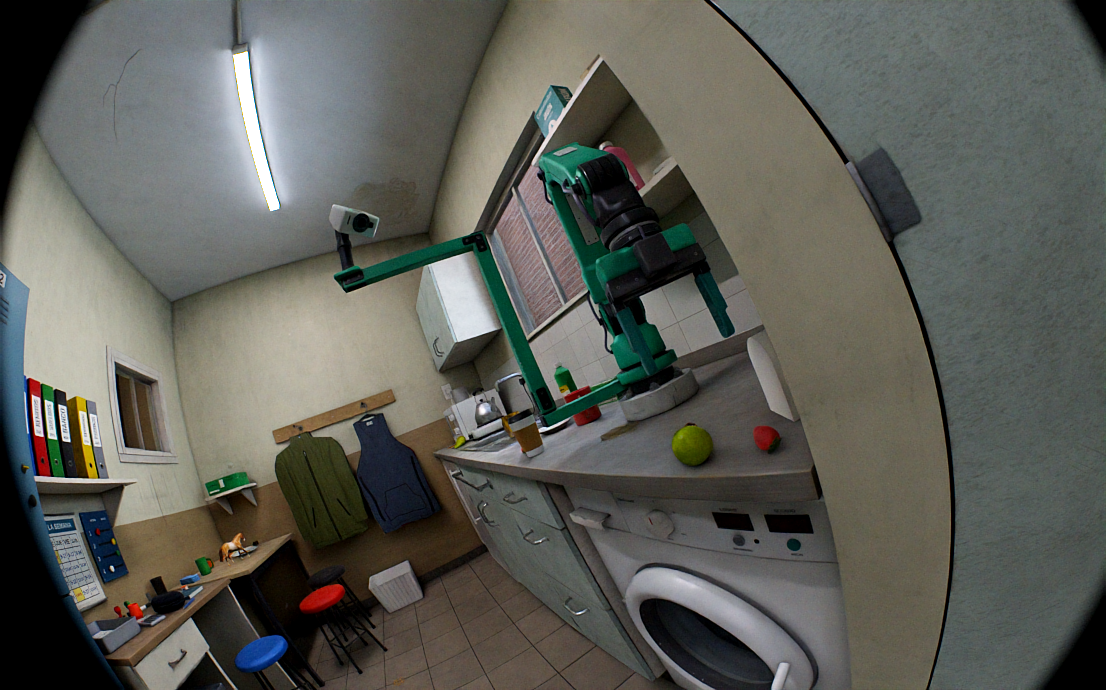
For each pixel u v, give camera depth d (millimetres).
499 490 1013
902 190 121
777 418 330
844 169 144
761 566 334
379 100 1388
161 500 745
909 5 70
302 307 2117
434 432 2387
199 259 1393
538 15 1051
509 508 994
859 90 120
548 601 1126
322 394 2026
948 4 50
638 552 556
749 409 407
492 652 1034
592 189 364
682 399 635
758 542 327
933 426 128
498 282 687
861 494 172
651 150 905
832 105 136
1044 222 54
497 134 1528
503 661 961
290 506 1527
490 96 1489
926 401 132
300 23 732
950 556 114
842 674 224
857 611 170
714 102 192
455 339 1879
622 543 592
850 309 164
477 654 1032
